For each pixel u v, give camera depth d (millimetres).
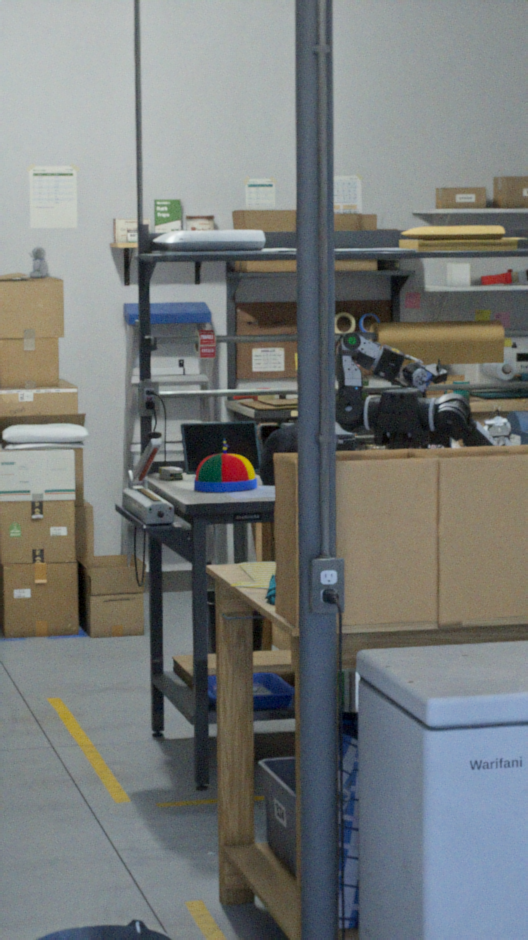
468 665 4663
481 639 5094
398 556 4981
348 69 10642
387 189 10747
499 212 10591
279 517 5083
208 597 8447
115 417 10567
